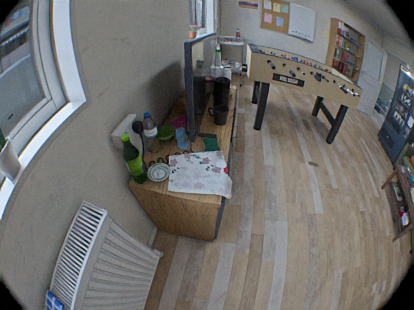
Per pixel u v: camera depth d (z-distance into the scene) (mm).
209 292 712
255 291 690
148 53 625
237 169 1409
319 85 1223
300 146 1611
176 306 632
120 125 546
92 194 436
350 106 1212
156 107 836
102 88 419
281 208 1117
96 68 364
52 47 234
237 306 624
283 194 1205
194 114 645
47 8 116
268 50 1703
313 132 1804
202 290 724
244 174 1368
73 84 328
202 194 607
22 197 165
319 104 1919
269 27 2315
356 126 2018
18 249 103
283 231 980
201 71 656
